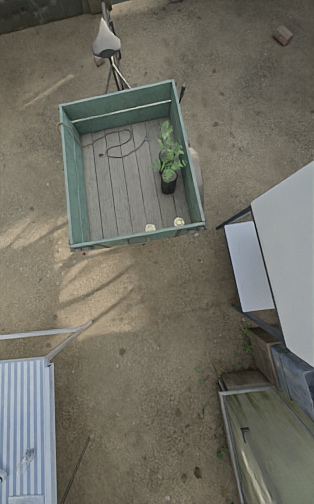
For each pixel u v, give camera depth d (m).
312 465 0.835
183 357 1.575
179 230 0.946
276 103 1.893
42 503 0.864
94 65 2.185
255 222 1.023
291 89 1.906
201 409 1.499
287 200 0.736
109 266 1.762
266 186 1.758
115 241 0.986
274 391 1.224
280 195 0.772
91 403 1.580
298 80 1.913
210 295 1.640
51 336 1.707
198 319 1.614
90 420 1.559
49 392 0.957
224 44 2.071
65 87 2.169
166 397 1.538
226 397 1.298
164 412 1.518
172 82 1.061
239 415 1.141
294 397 1.079
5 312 1.781
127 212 1.224
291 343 0.846
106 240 0.939
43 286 1.793
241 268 1.431
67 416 1.580
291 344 0.847
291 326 0.828
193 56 2.083
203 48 2.090
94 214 1.243
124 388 1.578
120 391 1.576
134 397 1.558
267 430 1.023
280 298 0.878
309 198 0.631
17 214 1.947
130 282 1.723
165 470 1.452
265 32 2.049
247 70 1.988
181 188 1.218
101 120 1.256
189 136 1.920
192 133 1.921
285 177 1.756
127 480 1.464
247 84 1.961
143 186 1.245
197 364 1.555
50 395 0.965
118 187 1.260
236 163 1.822
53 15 2.288
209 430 1.465
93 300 1.726
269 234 0.889
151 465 1.465
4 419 0.949
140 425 1.518
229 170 1.817
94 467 1.500
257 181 1.774
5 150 2.098
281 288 0.859
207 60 2.058
